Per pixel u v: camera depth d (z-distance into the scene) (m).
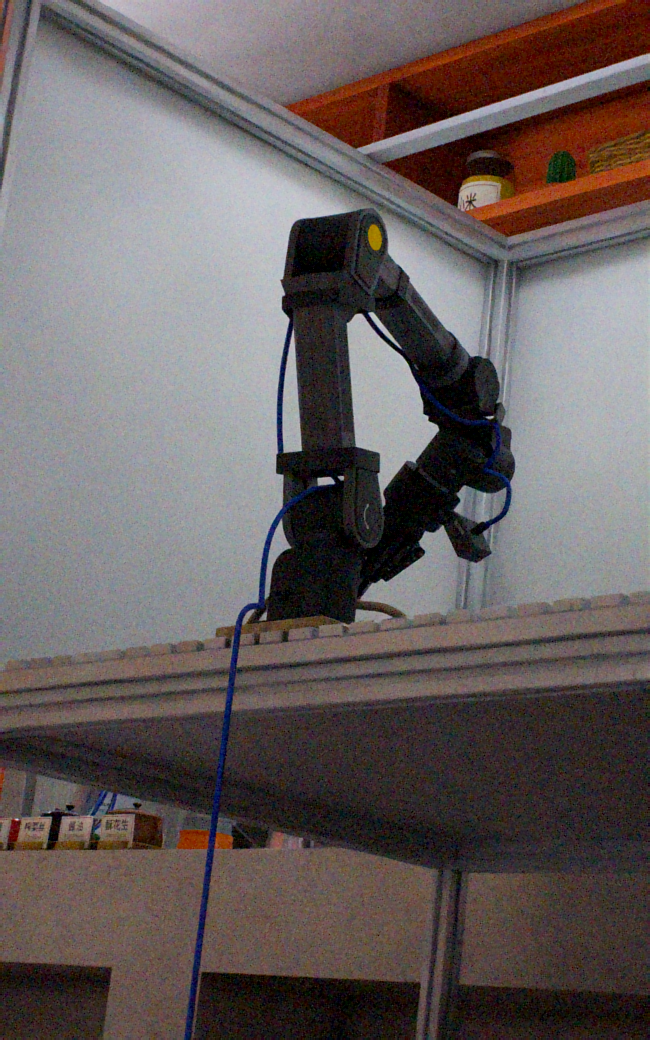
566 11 3.831
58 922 3.781
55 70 2.675
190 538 2.746
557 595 3.041
